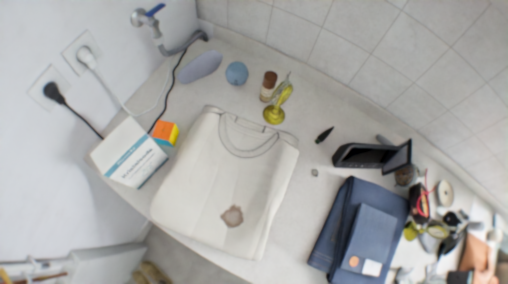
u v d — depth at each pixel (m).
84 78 0.376
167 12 0.518
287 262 0.439
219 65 0.622
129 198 0.453
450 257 0.456
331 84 0.621
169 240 1.194
